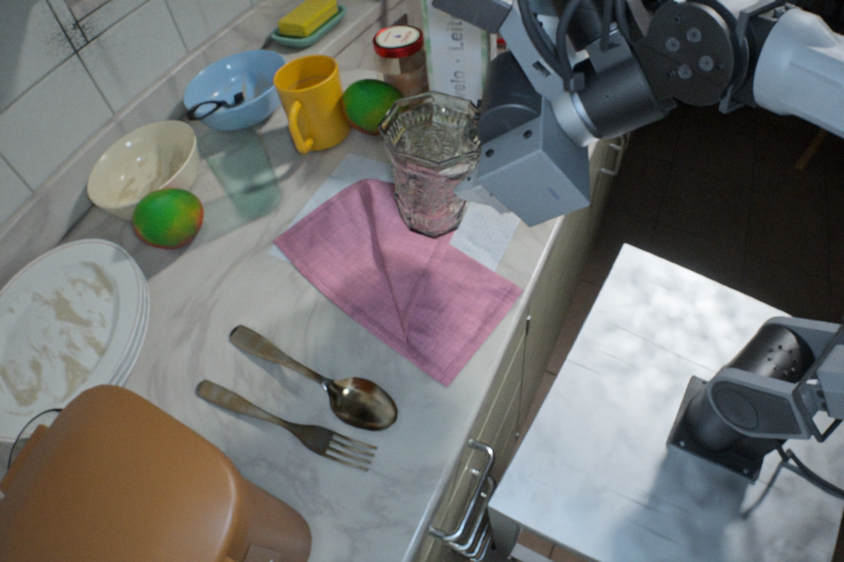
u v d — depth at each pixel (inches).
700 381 19.51
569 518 16.59
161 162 22.29
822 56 7.81
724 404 14.47
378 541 13.96
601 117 12.52
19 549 7.05
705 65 9.28
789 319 14.67
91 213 21.06
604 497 17.04
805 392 12.22
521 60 11.90
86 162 20.19
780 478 17.36
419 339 17.88
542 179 12.59
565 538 16.19
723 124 80.70
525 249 20.48
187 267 19.41
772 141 79.00
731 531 16.27
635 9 10.51
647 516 16.65
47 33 16.47
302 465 15.15
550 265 27.83
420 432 16.05
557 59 11.41
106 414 9.14
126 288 17.06
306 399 16.47
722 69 8.98
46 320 16.40
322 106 21.56
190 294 18.65
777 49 8.26
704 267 63.23
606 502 16.94
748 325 21.28
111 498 7.93
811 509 16.62
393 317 18.43
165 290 18.70
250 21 27.46
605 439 18.30
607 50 11.78
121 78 21.16
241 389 16.50
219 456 9.18
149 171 22.03
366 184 21.76
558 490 17.17
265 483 14.69
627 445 18.17
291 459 15.23
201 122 22.95
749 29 8.62
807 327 13.88
